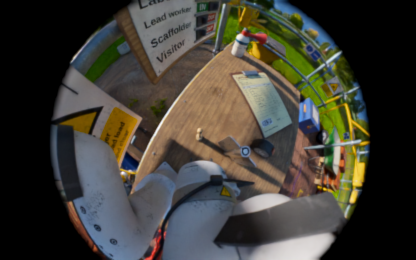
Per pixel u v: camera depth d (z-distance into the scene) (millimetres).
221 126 331
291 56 5635
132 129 252
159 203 146
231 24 5334
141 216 91
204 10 115
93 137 53
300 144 1288
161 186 202
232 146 216
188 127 319
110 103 132
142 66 152
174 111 321
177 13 84
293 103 391
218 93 345
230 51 390
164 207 157
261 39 248
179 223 56
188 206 67
